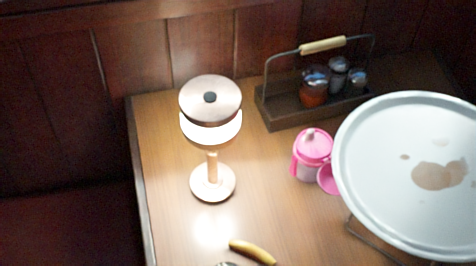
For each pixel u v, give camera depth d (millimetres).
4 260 1340
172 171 1135
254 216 1074
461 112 1001
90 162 1419
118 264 1333
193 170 1136
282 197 1099
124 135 1360
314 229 1058
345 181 914
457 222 874
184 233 1054
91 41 1106
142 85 1235
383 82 1273
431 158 944
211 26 1138
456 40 1328
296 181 1120
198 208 1085
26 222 1399
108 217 1407
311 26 1195
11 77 1139
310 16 1171
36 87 1185
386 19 1224
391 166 935
